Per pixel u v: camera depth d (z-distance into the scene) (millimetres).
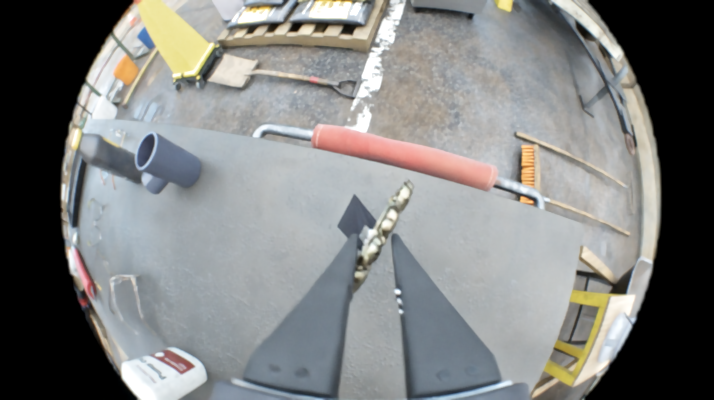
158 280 312
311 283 306
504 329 277
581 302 507
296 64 1386
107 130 403
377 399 266
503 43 1382
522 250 298
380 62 1356
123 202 347
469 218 312
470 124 1252
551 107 1262
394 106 1289
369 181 328
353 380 275
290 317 92
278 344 76
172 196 340
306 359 71
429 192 321
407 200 175
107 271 318
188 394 263
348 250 150
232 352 287
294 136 374
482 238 306
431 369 65
